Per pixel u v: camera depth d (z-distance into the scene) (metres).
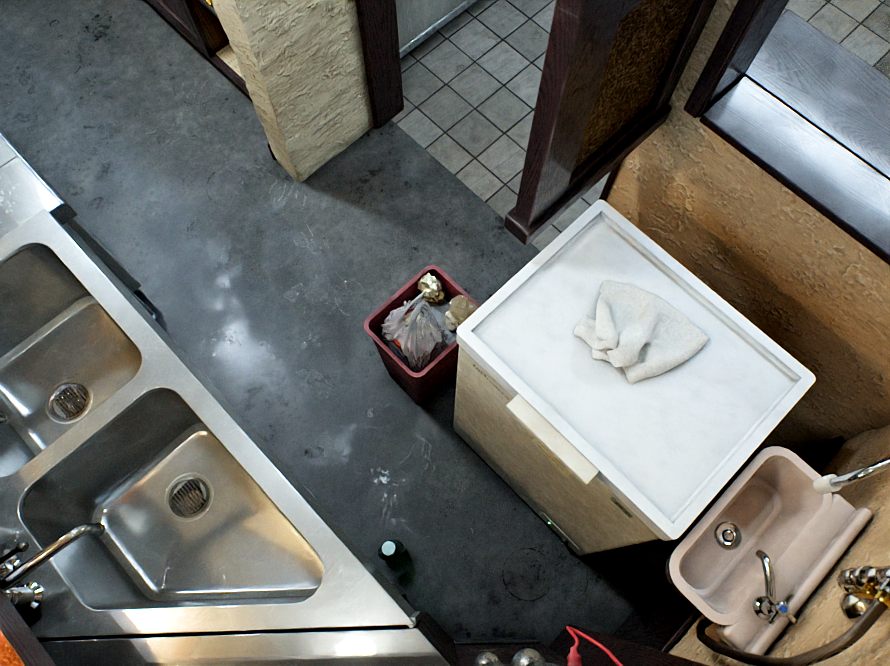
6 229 1.443
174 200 2.388
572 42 0.816
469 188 2.423
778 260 1.407
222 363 2.186
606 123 1.193
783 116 1.275
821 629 1.034
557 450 1.217
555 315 1.316
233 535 1.471
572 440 1.219
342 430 2.116
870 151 1.250
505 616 1.939
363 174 2.435
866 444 1.508
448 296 1.915
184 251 2.321
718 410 1.255
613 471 1.201
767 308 1.540
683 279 1.333
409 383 1.931
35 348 1.610
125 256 2.311
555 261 1.356
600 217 1.391
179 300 2.259
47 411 1.560
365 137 2.489
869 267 1.243
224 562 1.452
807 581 1.145
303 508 1.237
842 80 1.305
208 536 1.470
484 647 1.742
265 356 2.196
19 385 1.580
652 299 1.321
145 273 2.290
